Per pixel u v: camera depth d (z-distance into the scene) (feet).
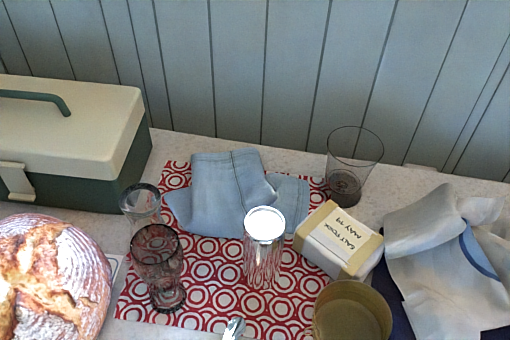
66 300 1.837
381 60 2.531
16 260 1.835
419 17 2.302
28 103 2.323
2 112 2.280
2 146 2.136
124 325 2.057
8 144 2.144
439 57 2.444
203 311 2.097
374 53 2.505
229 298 2.137
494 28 2.262
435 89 2.595
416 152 2.974
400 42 2.424
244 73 2.777
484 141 2.800
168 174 2.608
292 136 3.088
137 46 2.793
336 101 2.798
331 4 2.349
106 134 2.190
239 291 2.159
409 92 2.645
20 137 2.173
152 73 2.926
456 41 2.356
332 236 2.153
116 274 2.212
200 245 2.314
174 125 3.245
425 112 2.727
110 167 2.136
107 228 2.378
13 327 1.719
